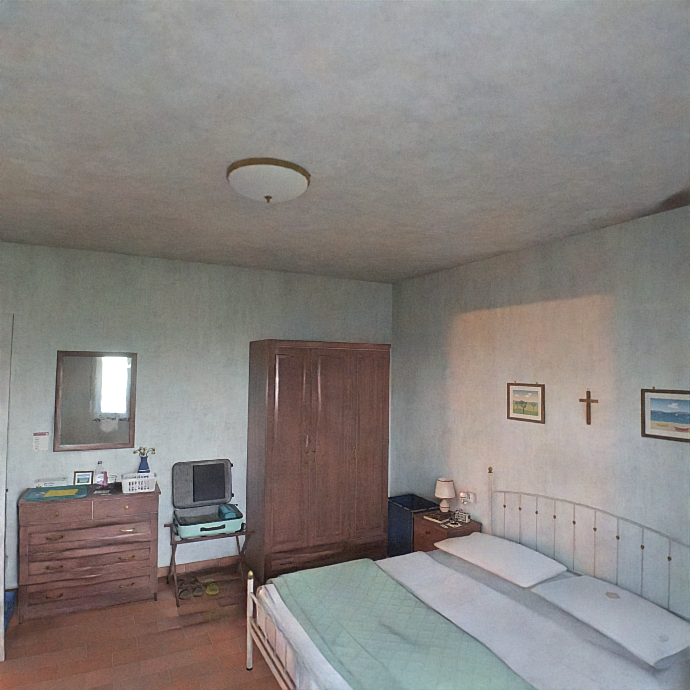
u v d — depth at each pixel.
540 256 3.370
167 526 3.771
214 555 4.096
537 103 1.566
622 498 2.745
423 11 1.162
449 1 1.125
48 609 3.108
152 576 3.438
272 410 3.818
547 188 2.319
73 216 2.859
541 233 3.100
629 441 2.727
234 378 4.260
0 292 3.439
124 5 1.141
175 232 3.211
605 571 2.810
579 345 3.059
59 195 2.493
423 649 2.051
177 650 2.846
